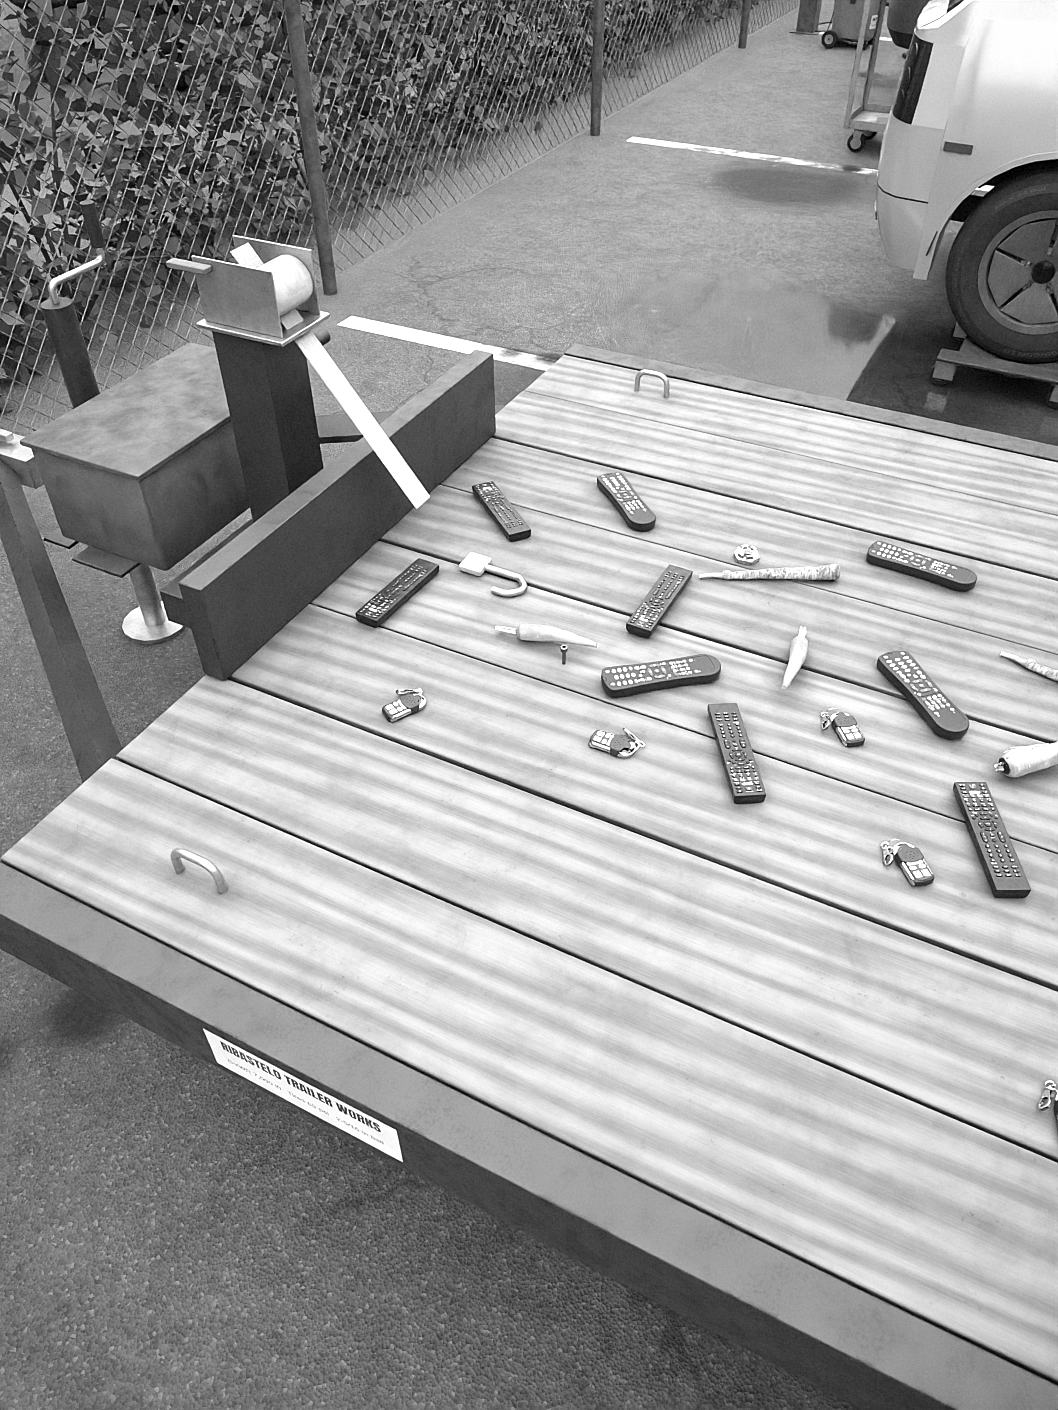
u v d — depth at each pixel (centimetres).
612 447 245.0
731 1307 113.5
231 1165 172.2
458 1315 155.5
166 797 164.9
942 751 171.8
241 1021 136.1
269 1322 154.9
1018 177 345.2
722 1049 132.8
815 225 501.3
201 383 228.8
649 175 559.7
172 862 152.4
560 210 518.5
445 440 229.3
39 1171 171.5
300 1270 160.2
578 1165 122.1
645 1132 124.9
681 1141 124.1
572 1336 153.4
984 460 240.6
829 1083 129.3
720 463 239.4
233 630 182.7
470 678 185.3
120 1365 150.7
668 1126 125.5
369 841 158.6
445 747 172.8
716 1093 128.5
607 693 181.7
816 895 150.6
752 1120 125.9
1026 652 189.8
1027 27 315.6
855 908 148.7
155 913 148.6
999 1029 134.9
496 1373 149.9
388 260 470.0
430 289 444.8
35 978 198.4
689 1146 123.7
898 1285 112.2
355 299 437.4
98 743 181.9
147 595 268.4
